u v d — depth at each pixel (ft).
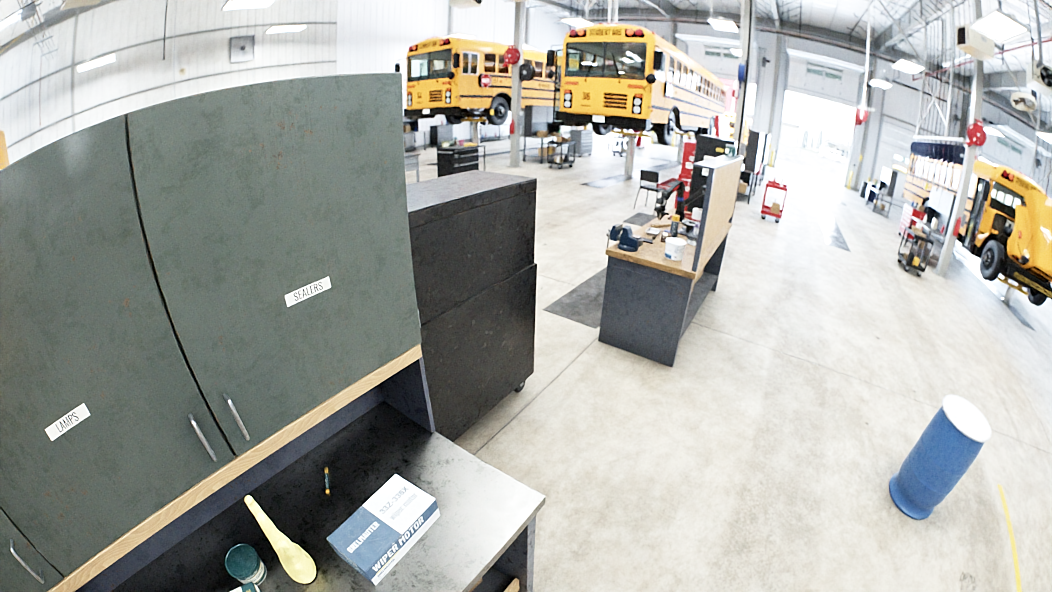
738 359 11.068
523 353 8.806
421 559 3.125
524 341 8.683
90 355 1.270
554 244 18.816
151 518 1.674
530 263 8.018
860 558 5.150
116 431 1.458
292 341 2.640
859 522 5.873
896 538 5.290
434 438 4.488
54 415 1.020
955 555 4.367
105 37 13.828
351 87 2.375
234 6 16.722
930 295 16.967
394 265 3.322
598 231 20.942
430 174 35.133
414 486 3.533
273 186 2.166
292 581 2.652
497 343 7.797
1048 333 13.610
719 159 9.996
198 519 2.800
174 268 1.716
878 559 5.010
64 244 1.008
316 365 2.887
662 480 7.345
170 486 1.844
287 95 1.999
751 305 14.221
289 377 2.683
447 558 3.168
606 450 8.057
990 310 16.041
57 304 1.023
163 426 1.789
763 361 10.992
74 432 1.157
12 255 0.673
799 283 16.524
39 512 0.780
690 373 10.451
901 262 22.037
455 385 7.022
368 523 3.098
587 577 5.559
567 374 10.288
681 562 5.732
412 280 3.559
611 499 6.964
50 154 0.768
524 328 8.516
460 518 3.572
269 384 2.534
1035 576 2.548
